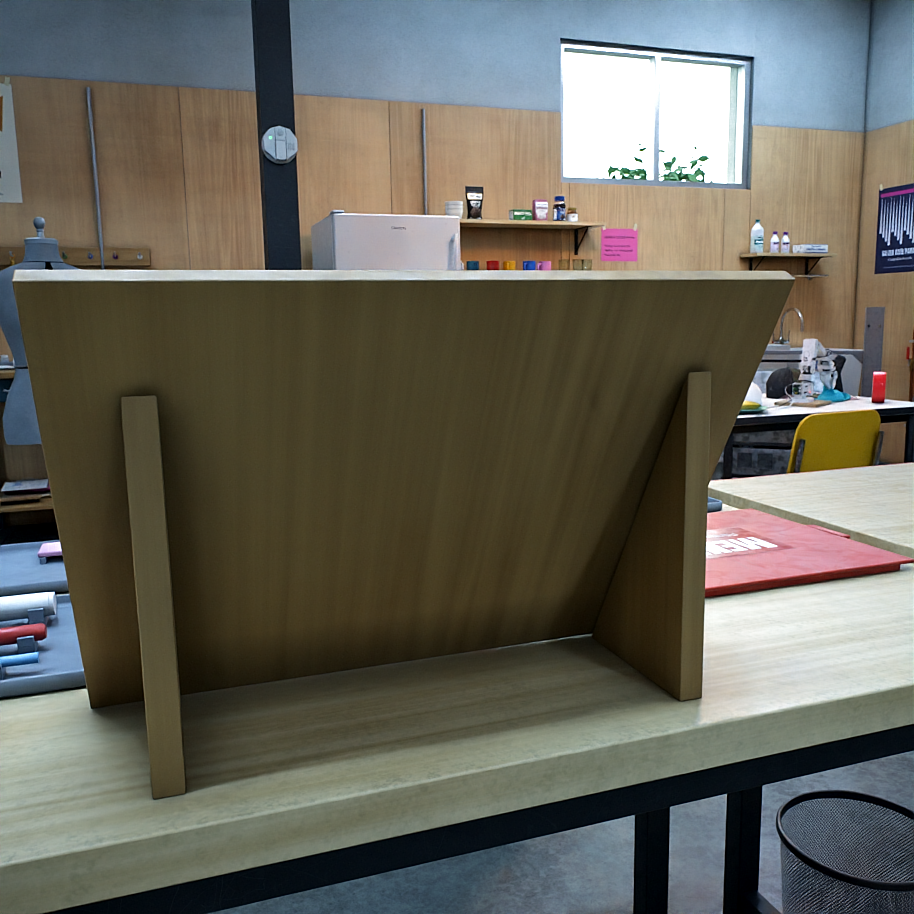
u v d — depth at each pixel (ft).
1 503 14.339
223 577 1.803
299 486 1.709
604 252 19.189
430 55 17.337
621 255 19.338
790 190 20.561
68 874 1.424
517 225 17.920
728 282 1.709
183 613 1.834
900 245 20.253
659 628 1.985
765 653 2.192
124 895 1.462
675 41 19.059
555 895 5.531
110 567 1.696
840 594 2.639
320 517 1.778
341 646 2.060
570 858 5.906
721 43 19.438
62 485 1.544
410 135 17.398
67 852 1.420
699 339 1.781
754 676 2.054
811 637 2.294
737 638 2.296
